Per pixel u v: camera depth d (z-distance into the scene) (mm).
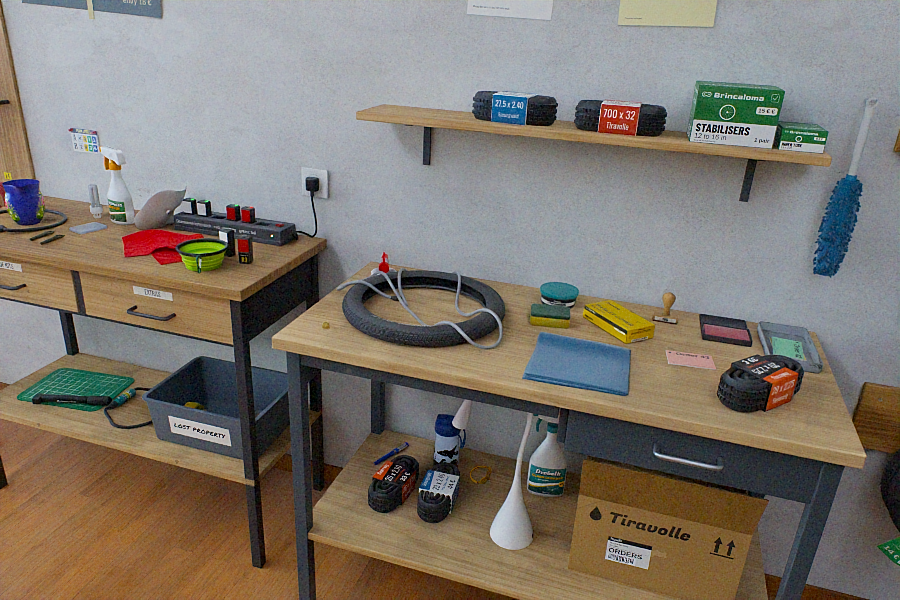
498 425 2100
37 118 2223
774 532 1941
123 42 2020
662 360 1513
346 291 1792
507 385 1387
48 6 2055
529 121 1602
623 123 1532
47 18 2072
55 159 2262
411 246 1969
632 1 1563
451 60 1741
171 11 1935
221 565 2021
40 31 2097
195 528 2156
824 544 1907
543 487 1926
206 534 2134
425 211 1916
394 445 2135
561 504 1914
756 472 1321
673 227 1721
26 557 2015
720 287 1739
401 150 1872
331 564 2044
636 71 1616
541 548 1754
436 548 1737
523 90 1713
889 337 1656
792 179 1597
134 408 2186
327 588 1960
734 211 1662
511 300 1787
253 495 1910
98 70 2083
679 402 1351
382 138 1877
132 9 1970
